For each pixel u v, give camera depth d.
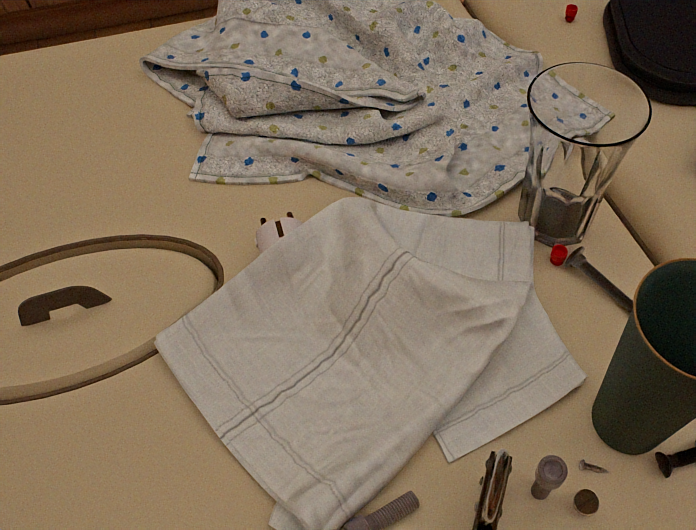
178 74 0.595
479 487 0.401
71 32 1.745
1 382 0.421
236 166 0.535
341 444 0.400
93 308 0.457
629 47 0.608
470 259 0.495
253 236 0.500
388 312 0.427
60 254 0.486
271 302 0.443
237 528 0.379
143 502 0.384
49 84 0.583
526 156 0.560
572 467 0.412
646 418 0.357
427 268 0.420
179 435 0.408
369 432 0.402
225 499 0.388
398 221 0.499
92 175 0.525
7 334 0.441
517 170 0.541
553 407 0.435
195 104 0.557
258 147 0.534
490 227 0.502
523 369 0.444
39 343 0.439
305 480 0.380
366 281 0.426
